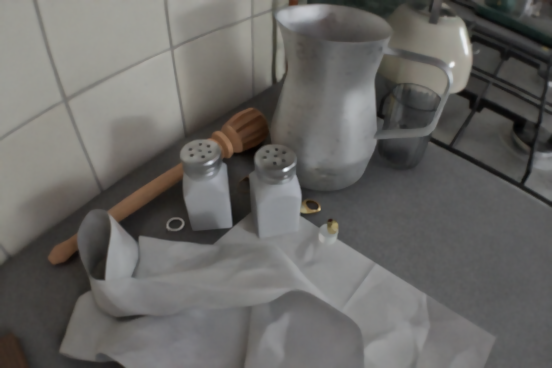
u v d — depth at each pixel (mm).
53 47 299
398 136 391
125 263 312
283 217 366
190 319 305
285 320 298
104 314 301
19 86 288
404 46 558
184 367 281
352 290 343
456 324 315
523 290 337
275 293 255
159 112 460
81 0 296
